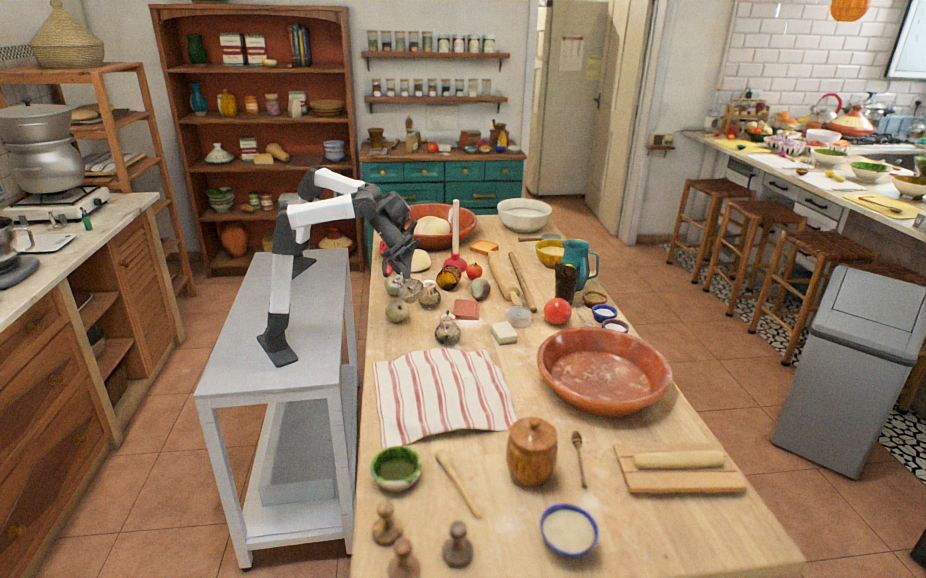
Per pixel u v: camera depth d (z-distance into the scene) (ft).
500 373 4.772
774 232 11.853
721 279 12.957
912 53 12.967
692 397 8.966
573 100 16.677
